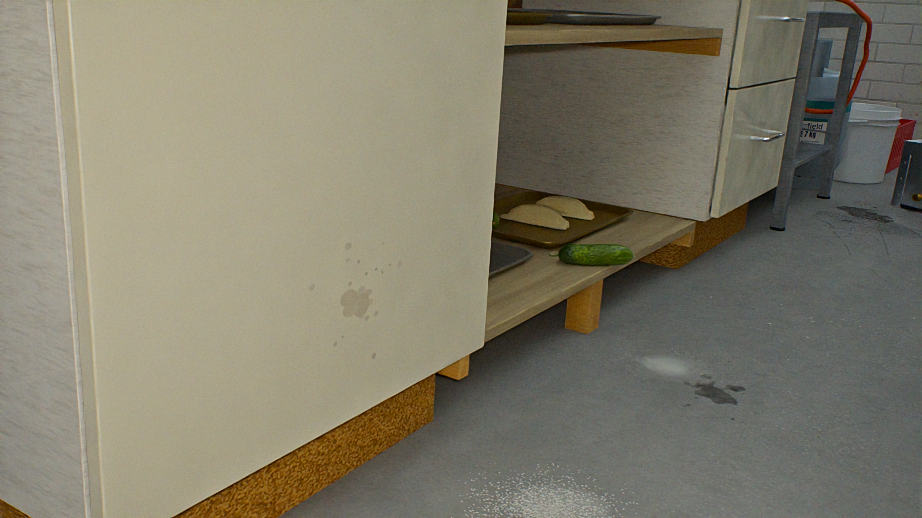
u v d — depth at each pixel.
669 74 1.868
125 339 0.666
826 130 2.838
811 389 1.377
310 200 0.805
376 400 0.960
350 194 0.851
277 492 0.960
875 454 1.186
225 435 0.777
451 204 1.005
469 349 1.110
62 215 0.626
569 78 1.998
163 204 0.669
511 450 1.139
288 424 0.845
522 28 1.209
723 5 1.778
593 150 2.002
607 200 2.009
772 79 2.027
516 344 1.486
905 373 1.461
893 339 1.611
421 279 0.985
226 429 0.776
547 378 1.360
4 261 0.682
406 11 0.865
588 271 1.507
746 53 1.821
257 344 0.786
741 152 1.943
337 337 0.880
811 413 1.295
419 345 1.010
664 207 1.937
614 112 1.955
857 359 1.508
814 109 2.794
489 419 1.218
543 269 1.504
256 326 0.780
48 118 0.611
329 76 0.793
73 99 0.594
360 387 0.931
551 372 1.383
